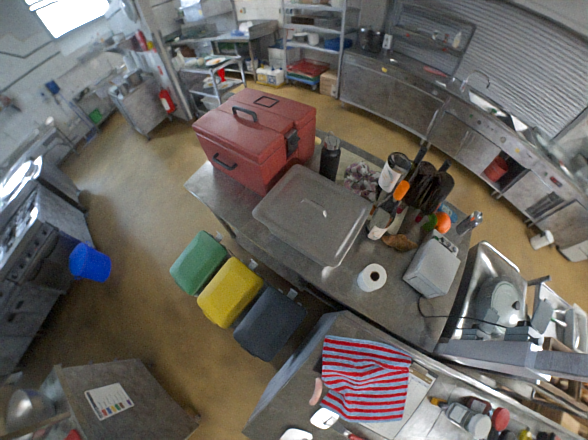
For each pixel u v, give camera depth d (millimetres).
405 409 474
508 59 1071
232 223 831
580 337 381
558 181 1061
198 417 998
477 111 1376
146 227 1841
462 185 1991
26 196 1058
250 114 684
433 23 1330
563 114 956
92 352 1171
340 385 530
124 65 2821
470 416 369
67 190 1692
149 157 2346
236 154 699
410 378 534
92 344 1212
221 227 1821
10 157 1606
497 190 1773
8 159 1567
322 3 1696
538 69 906
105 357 1173
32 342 1068
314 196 700
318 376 575
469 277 717
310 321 1446
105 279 1546
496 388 789
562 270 1339
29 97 1526
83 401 451
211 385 1184
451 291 661
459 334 589
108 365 780
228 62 1717
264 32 2389
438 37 1433
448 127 1751
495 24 921
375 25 1787
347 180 895
